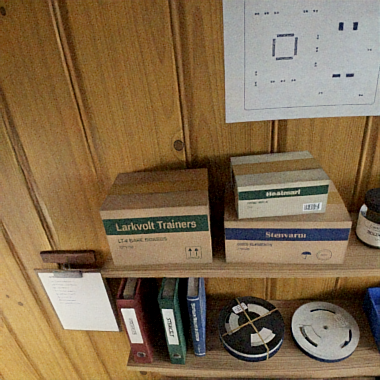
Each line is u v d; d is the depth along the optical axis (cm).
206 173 73.1
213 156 75.6
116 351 121.8
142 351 82.1
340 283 93.2
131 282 77.5
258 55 63.2
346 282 92.3
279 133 71.6
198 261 69.5
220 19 60.7
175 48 64.3
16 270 103.5
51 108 73.3
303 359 81.0
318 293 95.6
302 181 59.1
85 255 94.4
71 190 84.7
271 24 60.1
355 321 85.9
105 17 62.4
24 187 85.8
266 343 81.2
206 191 66.3
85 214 88.5
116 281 101.3
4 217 92.1
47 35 65.0
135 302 72.7
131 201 65.9
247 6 58.9
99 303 101.9
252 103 68.2
